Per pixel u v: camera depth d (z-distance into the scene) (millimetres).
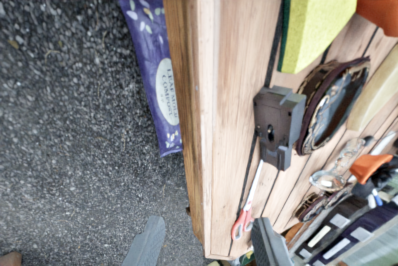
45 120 584
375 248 1054
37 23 447
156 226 117
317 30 139
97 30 502
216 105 165
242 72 155
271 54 157
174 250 1648
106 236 1093
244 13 126
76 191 803
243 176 266
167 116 682
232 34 132
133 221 1120
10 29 434
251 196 310
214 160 214
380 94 249
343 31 175
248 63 152
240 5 122
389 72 230
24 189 694
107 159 772
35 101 541
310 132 208
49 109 572
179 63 178
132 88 635
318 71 186
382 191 726
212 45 130
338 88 175
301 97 148
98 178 813
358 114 275
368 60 177
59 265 1072
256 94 177
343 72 168
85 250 1095
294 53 148
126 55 569
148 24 489
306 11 126
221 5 117
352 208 704
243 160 240
